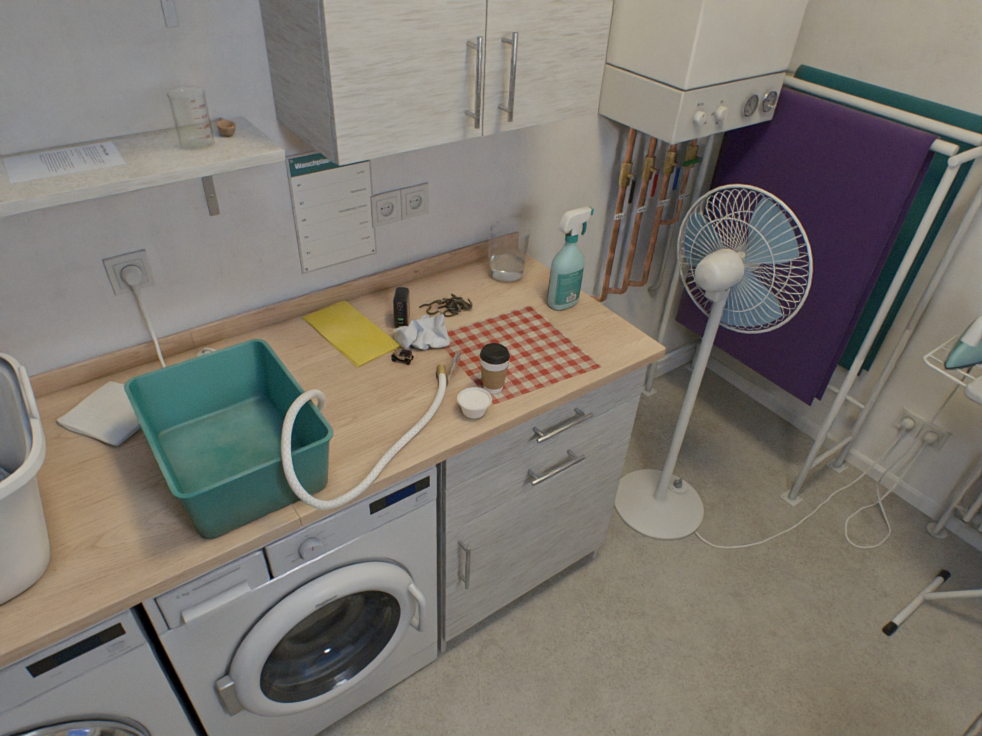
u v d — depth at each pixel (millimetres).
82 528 1185
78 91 1212
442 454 1376
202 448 1341
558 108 1499
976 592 2024
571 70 1463
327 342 1640
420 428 1404
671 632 2069
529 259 2002
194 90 1323
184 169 1182
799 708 1901
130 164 1185
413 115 1298
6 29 1108
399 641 1668
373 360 1593
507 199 1961
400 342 1615
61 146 1236
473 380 1549
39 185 1104
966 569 2297
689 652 2020
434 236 1876
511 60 1315
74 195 1102
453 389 1523
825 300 2097
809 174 2000
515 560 1893
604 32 1459
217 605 1234
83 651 1134
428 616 1783
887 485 2572
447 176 1792
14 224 1266
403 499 1433
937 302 2211
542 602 2131
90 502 1230
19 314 1356
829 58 2225
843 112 1870
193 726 1495
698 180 2353
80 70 1197
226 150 1252
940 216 2070
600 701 1894
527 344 1666
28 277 1329
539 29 1359
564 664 1974
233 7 1285
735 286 1844
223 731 1514
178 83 1300
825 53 2230
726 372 3037
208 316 1604
